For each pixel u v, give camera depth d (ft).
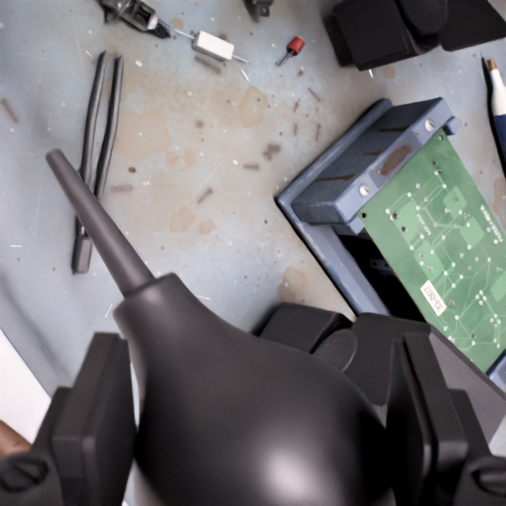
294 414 0.505
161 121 1.400
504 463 0.418
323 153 1.544
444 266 1.491
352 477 0.502
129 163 1.376
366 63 1.482
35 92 1.292
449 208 1.489
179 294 0.571
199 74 1.429
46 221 1.313
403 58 1.401
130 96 1.370
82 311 1.350
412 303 1.644
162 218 1.411
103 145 1.347
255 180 1.495
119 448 0.508
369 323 1.209
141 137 1.384
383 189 1.414
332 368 0.565
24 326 1.304
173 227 1.422
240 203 1.483
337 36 1.565
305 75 1.535
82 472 0.435
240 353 0.546
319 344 1.277
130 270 0.579
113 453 0.488
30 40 1.283
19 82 1.278
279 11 1.500
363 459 0.512
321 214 1.414
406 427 0.483
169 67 1.401
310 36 1.536
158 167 1.402
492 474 0.410
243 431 0.497
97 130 1.346
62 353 1.337
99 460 0.446
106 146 1.329
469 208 1.513
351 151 1.513
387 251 1.425
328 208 1.376
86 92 1.333
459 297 1.513
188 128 1.425
